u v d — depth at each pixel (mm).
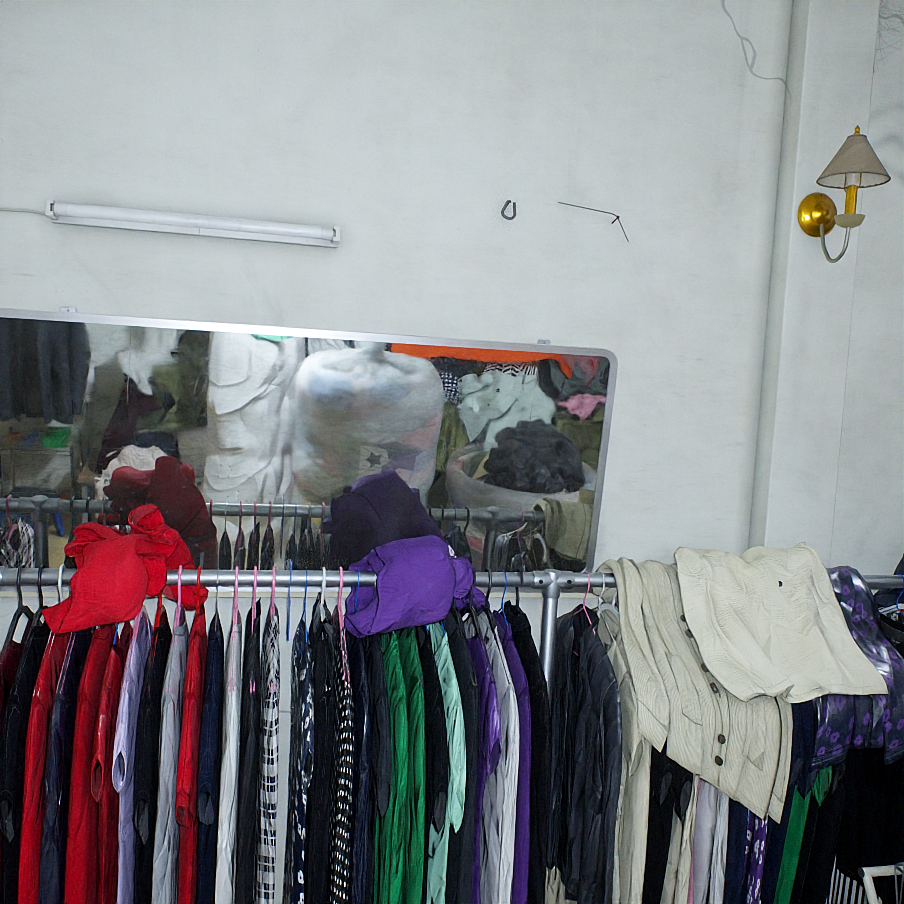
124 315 1987
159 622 1737
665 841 1859
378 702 1688
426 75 2085
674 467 2309
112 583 1635
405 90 2077
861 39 2231
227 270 2026
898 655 1961
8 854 1572
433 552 1783
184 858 1677
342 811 1634
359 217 2080
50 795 1522
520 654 1867
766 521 2295
